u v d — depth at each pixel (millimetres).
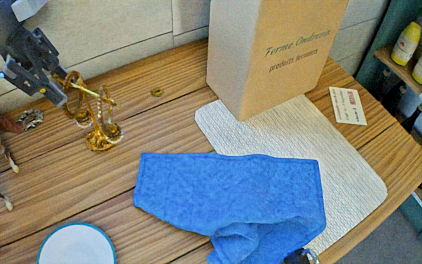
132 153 544
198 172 512
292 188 506
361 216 481
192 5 660
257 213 443
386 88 1596
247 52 464
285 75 552
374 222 477
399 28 1205
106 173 518
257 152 552
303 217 452
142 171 519
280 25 439
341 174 530
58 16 514
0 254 414
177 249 447
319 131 586
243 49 473
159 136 568
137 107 608
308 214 455
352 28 1102
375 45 1212
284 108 617
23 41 400
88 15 547
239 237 443
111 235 454
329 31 521
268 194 493
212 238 453
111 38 614
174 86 645
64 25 534
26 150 536
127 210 480
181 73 669
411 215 1363
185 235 460
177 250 446
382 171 538
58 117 585
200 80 658
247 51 463
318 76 624
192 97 629
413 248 1291
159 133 572
